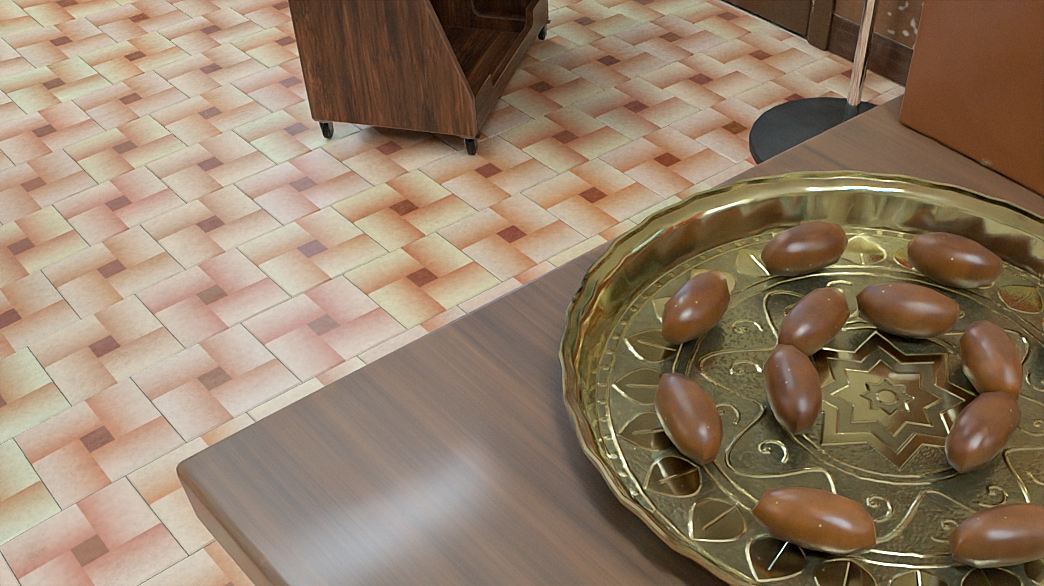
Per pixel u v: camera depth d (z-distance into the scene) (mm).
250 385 1548
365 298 1688
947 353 394
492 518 337
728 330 399
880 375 385
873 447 361
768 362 365
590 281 388
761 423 367
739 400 374
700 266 425
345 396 372
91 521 1372
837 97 2174
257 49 2261
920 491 348
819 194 438
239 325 1636
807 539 318
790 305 410
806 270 413
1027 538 313
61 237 1788
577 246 1797
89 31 2322
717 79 2205
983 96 465
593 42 2302
